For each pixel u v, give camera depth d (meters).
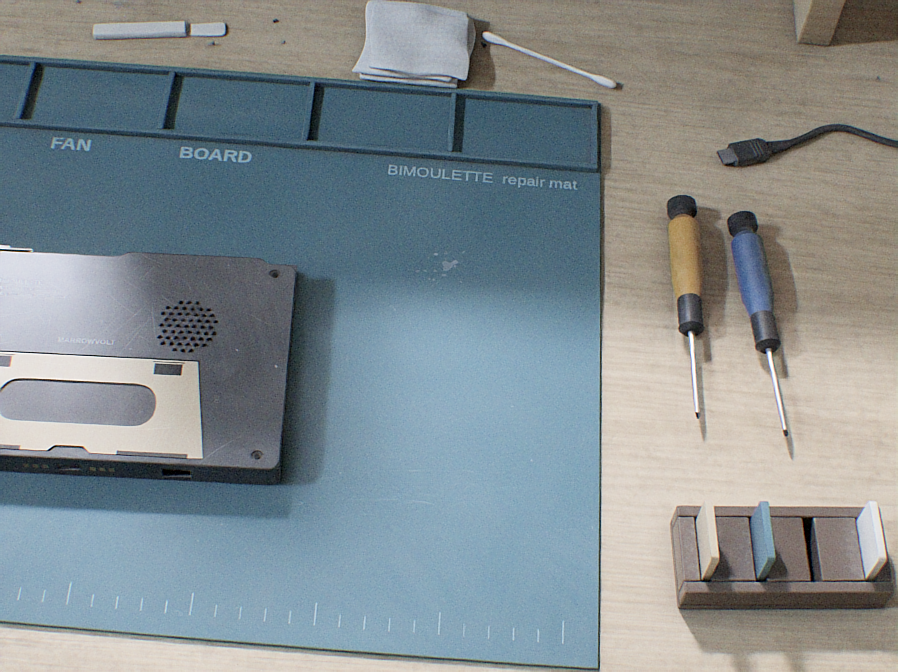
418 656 0.626
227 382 0.671
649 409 0.698
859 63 0.823
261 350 0.681
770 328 0.711
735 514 0.653
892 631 0.646
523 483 0.671
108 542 0.643
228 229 0.734
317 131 0.769
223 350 0.680
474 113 0.782
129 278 0.697
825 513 0.655
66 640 0.621
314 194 0.748
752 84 0.809
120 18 0.805
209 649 0.623
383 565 0.646
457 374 0.699
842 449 0.693
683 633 0.640
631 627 0.640
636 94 0.799
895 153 0.790
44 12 0.804
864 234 0.760
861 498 0.680
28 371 0.668
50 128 0.758
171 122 0.767
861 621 0.648
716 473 0.682
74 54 0.790
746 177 0.774
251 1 0.817
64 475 0.658
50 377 0.667
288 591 0.637
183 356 0.677
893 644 0.643
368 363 0.699
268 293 0.698
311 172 0.755
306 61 0.797
